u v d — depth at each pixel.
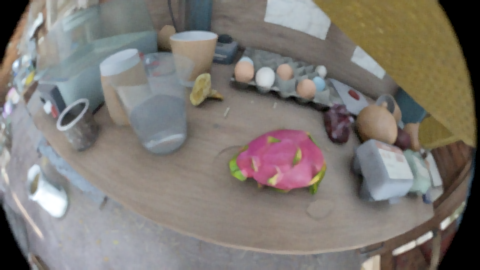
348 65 0.473
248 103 0.311
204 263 0.674
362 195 0.174
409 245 0.501
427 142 0.147
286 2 0.380
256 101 0.320
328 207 0.170
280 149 0.147
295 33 0.457
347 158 0.242
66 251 0.347
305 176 0.147
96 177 0.155
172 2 0.432
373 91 0.500
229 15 0.459
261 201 0.177
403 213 0.148
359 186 0.200
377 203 0.174
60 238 0.384
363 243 0.129
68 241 0.420
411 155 0.176
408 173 0.138
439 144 0.103
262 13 0.432
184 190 0.174
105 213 0.723
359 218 0.159
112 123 0.228
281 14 0.417
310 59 0.512
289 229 0.154
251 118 0.280
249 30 0.490
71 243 0.427
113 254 0.550
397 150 0.175
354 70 0.476
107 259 0.504
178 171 0.191
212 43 0.271
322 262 0.682
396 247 0.391
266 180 0.154
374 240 0.128
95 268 0.408
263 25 0.465
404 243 0.335
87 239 0.530
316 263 0.683
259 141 0.158
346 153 0.250
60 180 0.711
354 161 0.211
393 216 0.150
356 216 0.162
